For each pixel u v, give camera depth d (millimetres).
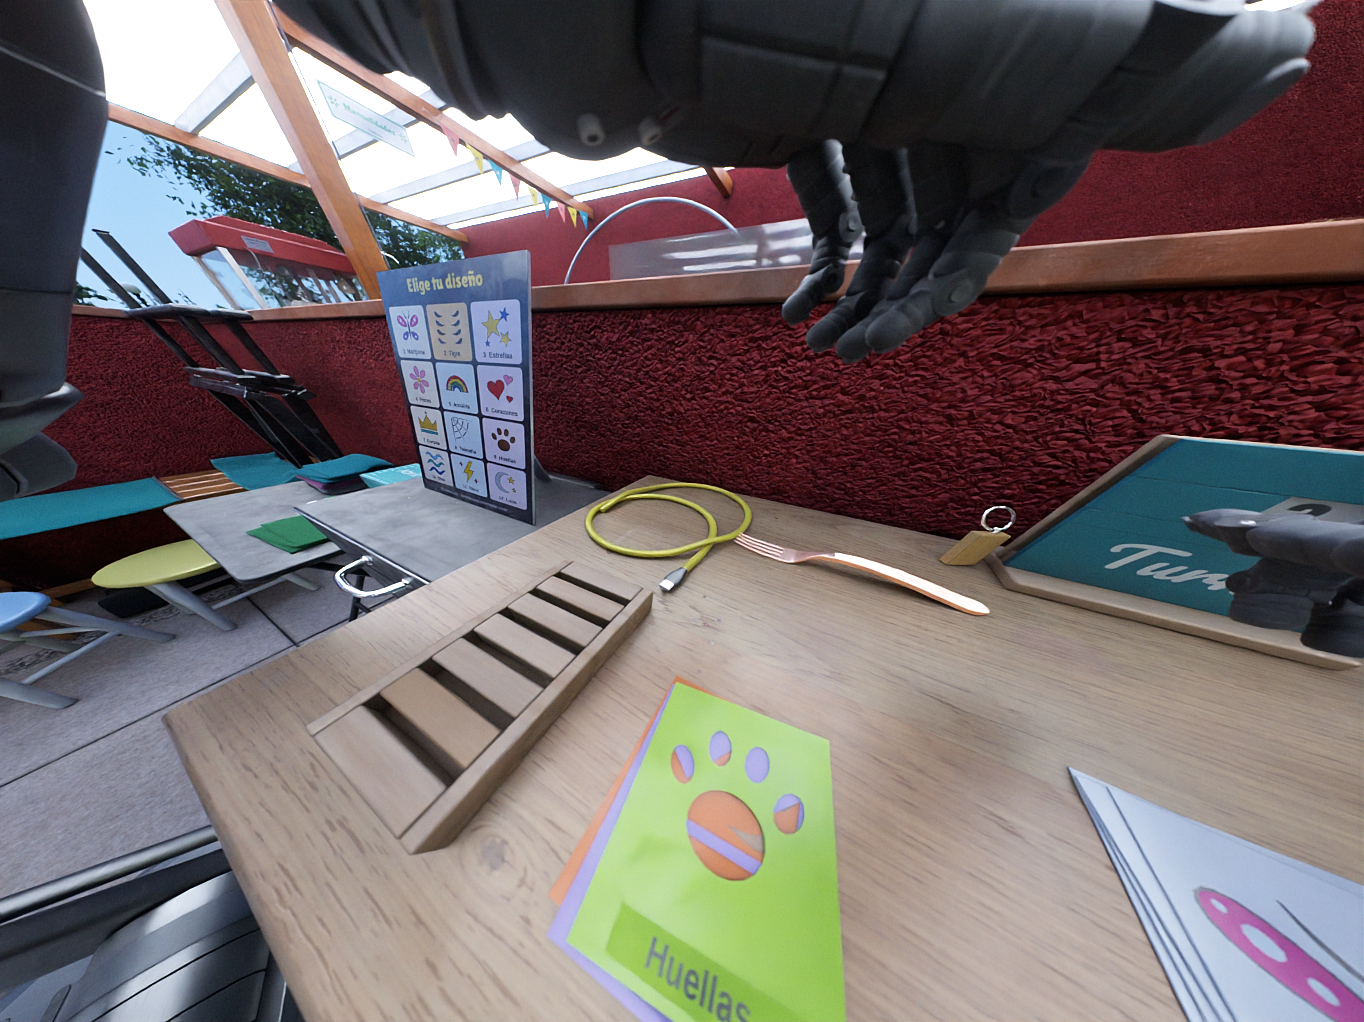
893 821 115
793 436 345
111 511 824
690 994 80
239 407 903
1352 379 177
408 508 415
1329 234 153
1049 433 249
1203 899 99
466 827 108
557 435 529
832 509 379
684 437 412
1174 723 154
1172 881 102
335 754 108
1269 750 144
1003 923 94
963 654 187
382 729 116
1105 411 228
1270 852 110
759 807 115
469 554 324
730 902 95
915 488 321
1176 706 162
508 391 317
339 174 1123
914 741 141
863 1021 79
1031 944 91
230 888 310
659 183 3095
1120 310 198
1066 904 99
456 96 67
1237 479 173
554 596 187
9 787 573
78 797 565
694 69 56
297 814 109
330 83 2126
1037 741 143
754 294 274
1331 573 106
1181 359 199
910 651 187
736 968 84
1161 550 207
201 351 1028
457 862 101
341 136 2640
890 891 99
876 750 137
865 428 307
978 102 53
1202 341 191
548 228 3848
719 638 190
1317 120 1686
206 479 1049
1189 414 211
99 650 833
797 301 122
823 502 379
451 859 101
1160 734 149
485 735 116
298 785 117
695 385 359
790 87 54
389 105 2290
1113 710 159
